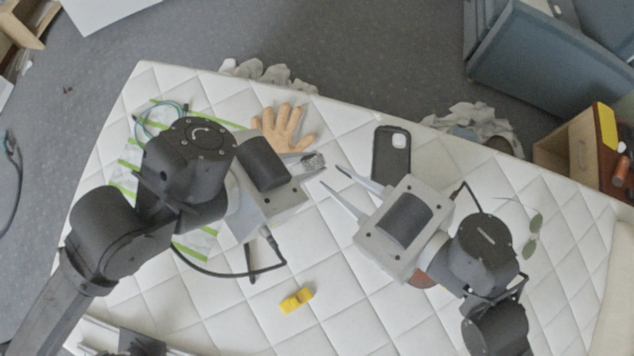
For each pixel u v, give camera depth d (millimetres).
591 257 626
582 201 673
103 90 1512
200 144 220
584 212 663
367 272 630
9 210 1293
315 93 1469
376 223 343
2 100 1472
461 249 254
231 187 290
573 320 578
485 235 256
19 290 1160
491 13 1165
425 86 1511
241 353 577
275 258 638
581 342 557
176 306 602
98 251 177
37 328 170
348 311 606
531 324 584
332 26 1620
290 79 1513
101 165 695
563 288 606
